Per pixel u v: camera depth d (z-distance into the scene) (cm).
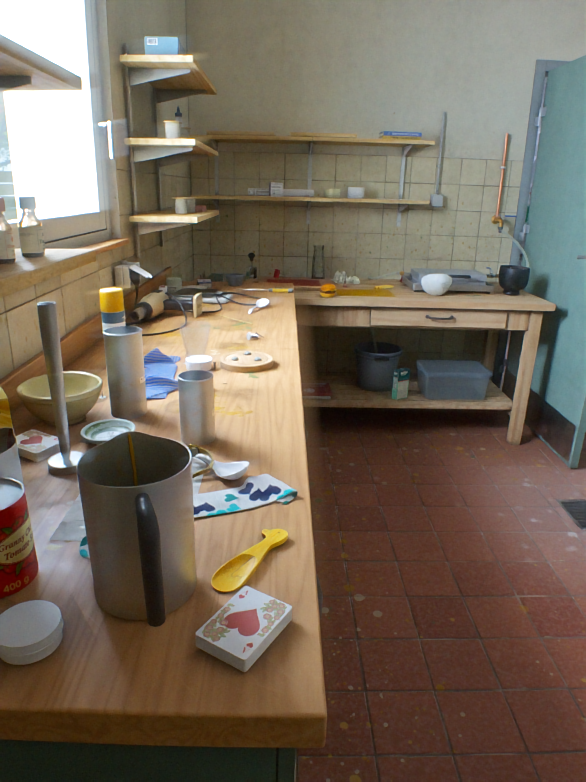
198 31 304.5
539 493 262.3
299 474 90.3
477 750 138.3
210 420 99.4
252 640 54.4
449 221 341.6
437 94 316.7
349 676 160.5
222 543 72.3
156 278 238.8
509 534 230.1
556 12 301.6
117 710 48.3
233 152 326.9
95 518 54.9
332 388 334.7
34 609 56.3
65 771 53.8
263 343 165.9
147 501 51.8
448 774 132.2
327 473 277.6
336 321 289.2
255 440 102.1
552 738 141.3
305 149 326.8
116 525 54.3
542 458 297.5
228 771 53.8
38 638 52.6
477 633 177.4
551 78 305.8
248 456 96.0
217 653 54.0
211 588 64.0
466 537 227.7
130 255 205.9
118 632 57.1
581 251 275.6
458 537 227.7
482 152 327.8
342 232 343.6
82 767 53.6
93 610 60.0
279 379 135.0
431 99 317.6
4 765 53.5
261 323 190.3
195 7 300.2
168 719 48.4
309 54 309.1
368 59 310.2
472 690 156.3
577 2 299.8
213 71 311.7
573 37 306.0
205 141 318.5
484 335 355.6
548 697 153.6
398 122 321.9
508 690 156.2
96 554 57.0
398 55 309.5
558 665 164.6
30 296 124.4
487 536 228.6
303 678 52.2
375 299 280.4
